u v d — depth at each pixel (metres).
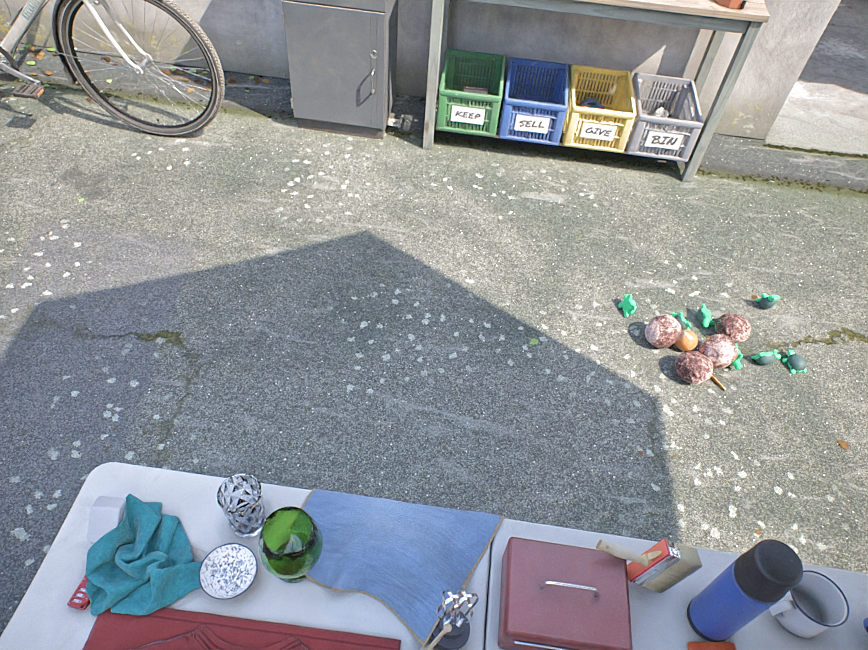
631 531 2.032
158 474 1.258
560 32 3.202
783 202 3.156
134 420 2.165
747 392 2.409
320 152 3.171
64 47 2.870
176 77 3.496
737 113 3.400
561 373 2.407
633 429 2.272
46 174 2.928
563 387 2.367
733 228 3.007
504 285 2.679
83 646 1.060
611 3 2.626
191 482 1.251
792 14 3.021
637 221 2.995
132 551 1.140
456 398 2.304
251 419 2.196
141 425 2.155
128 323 2.422
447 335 2.487
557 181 3.150
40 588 1.113
